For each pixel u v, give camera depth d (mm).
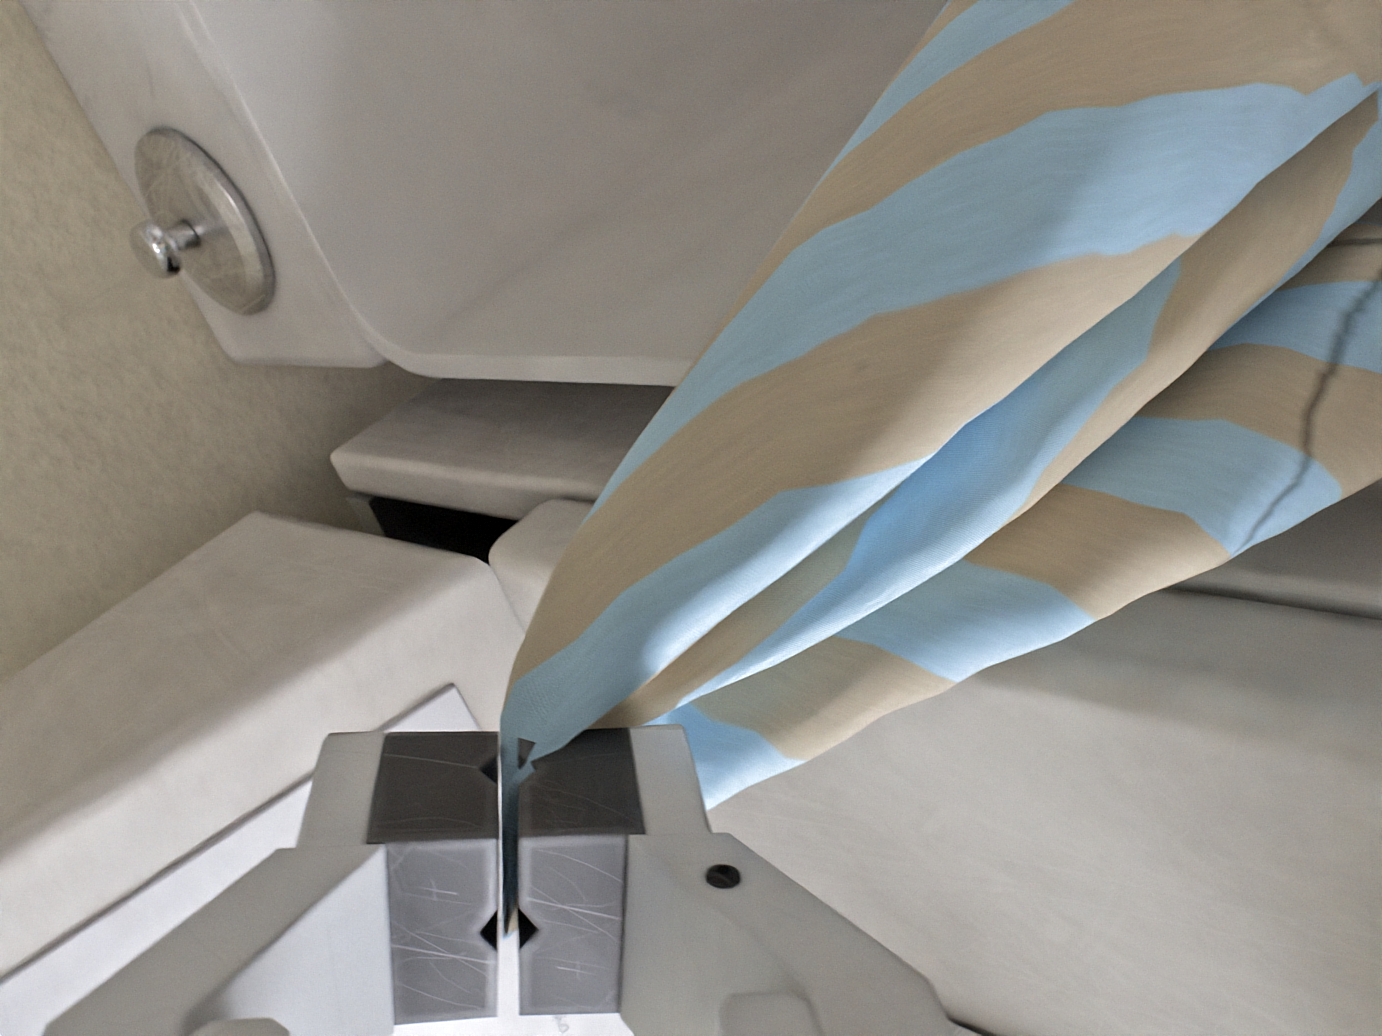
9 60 404
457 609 312
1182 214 127
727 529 104
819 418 109
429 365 359
